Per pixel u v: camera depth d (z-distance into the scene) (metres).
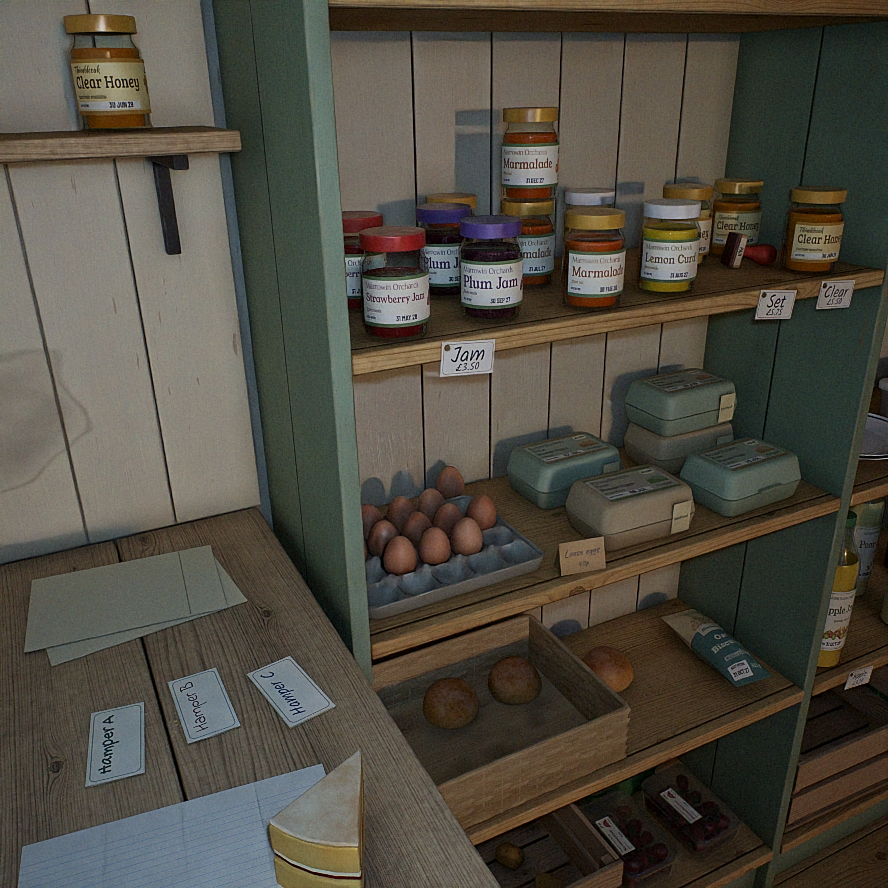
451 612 0.988
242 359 1.075
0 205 0.893
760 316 1.023
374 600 1.004
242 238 1.009
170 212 0.957
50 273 0.939
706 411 1.290
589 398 1.355
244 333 1.073
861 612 1.576
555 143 0.978
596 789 1.215
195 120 0.950
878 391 1.647
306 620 0.911
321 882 0.580
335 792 0.604
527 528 1.170
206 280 1.019
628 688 1.393
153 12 0.894
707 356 1.429
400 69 1.029
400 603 0.972
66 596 0.958
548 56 1.110
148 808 0.677
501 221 0.864
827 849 1.679
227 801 0.680
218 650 0.866
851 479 1.228
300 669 0.831
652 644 1.500
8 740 0.751
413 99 1.054
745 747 1.541
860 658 1.452
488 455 1.305
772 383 1.311
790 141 1.192
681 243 0.960
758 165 1.252
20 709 0.789
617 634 1.529
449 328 0.878
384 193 1.077
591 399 1.358
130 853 0.635
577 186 1.203
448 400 1.235
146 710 0.784
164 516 1.103
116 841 0.646
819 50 1.123
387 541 1.063
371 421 1.189
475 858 0.627
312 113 0.700
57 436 1.005
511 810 1.164
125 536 1.099
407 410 1.209
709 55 1.223
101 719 0.771
